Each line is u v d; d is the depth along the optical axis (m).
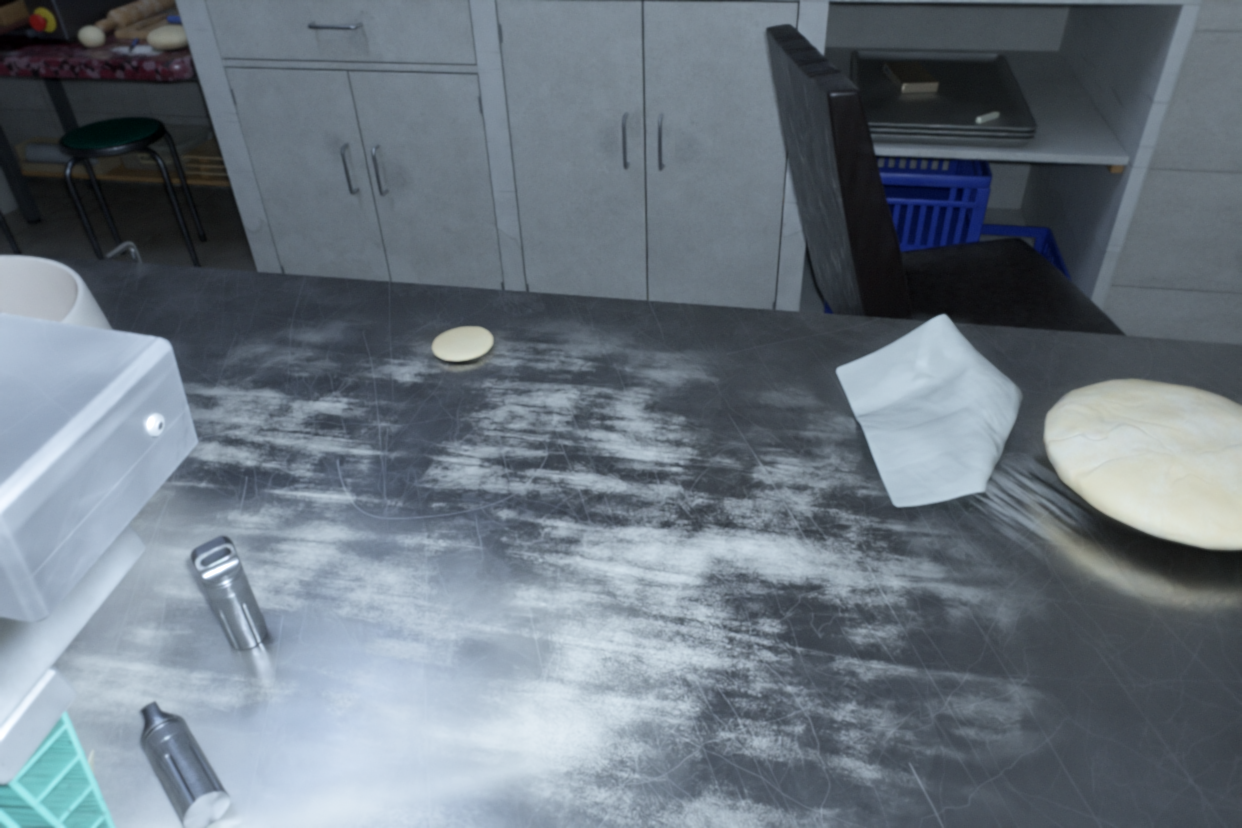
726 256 2.240
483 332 0.875
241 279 1.003
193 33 2.186
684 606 0.598
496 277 2.418
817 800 0.485
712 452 0.728
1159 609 0.582
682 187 2.157
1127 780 0.488
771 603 0.598
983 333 0.858
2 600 0.123
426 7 2.033
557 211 2.264
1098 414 0.677
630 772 0.502
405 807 0.490
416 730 0.529
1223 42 1.762
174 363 0.146
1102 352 0.825
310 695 0.551
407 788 0.499
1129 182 1.936
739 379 0.810
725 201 2.155
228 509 0.693
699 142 2.084
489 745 0.519
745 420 0.761
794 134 1.552
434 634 0.586
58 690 0.225
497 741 0.521
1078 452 0.652
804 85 1.363
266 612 0.607
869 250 1.375
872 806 0.481
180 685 0.561
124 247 1.039
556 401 0.793
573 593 0.611
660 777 0.499
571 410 0.781
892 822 0.474
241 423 0.783
